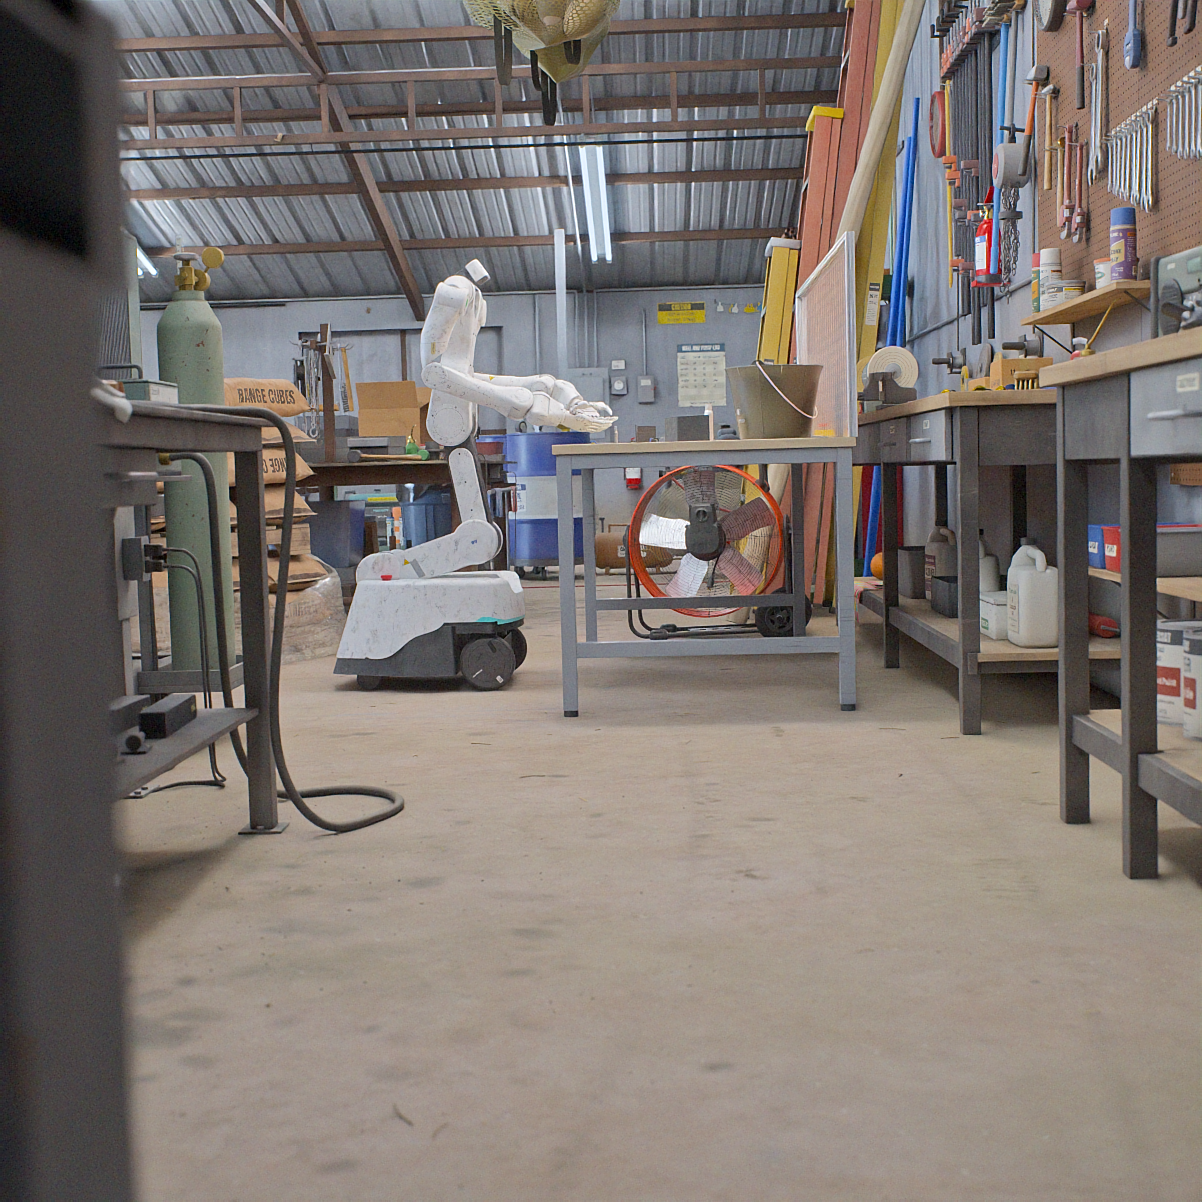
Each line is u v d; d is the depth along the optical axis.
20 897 0.436
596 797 3.806
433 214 14.390
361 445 7.866
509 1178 1.767
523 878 3.068
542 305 16.217
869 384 5.747
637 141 11.612
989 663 4.518
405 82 11.592
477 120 12.643
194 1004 2.383
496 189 13.898
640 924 2.737
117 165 0.530
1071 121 5.360
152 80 11.596
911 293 8.883
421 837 3.437
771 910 2.801
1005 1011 2.257
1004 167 5.941
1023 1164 1.767
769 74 12.005
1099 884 2.912
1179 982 2.361
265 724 3.512
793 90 12.255
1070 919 2.697
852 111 7.990
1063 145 5.364
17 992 0.436
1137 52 4.547
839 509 4.977
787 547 7.038
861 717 4.890
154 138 11.634
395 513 14.298
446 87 12.109
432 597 5.700
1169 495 4.521
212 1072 2.108
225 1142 1.884
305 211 14.284
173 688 4.570
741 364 16.197
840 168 7.997
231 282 15.913
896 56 7.814
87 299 0.498
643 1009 2.307
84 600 0.489
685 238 14.830
